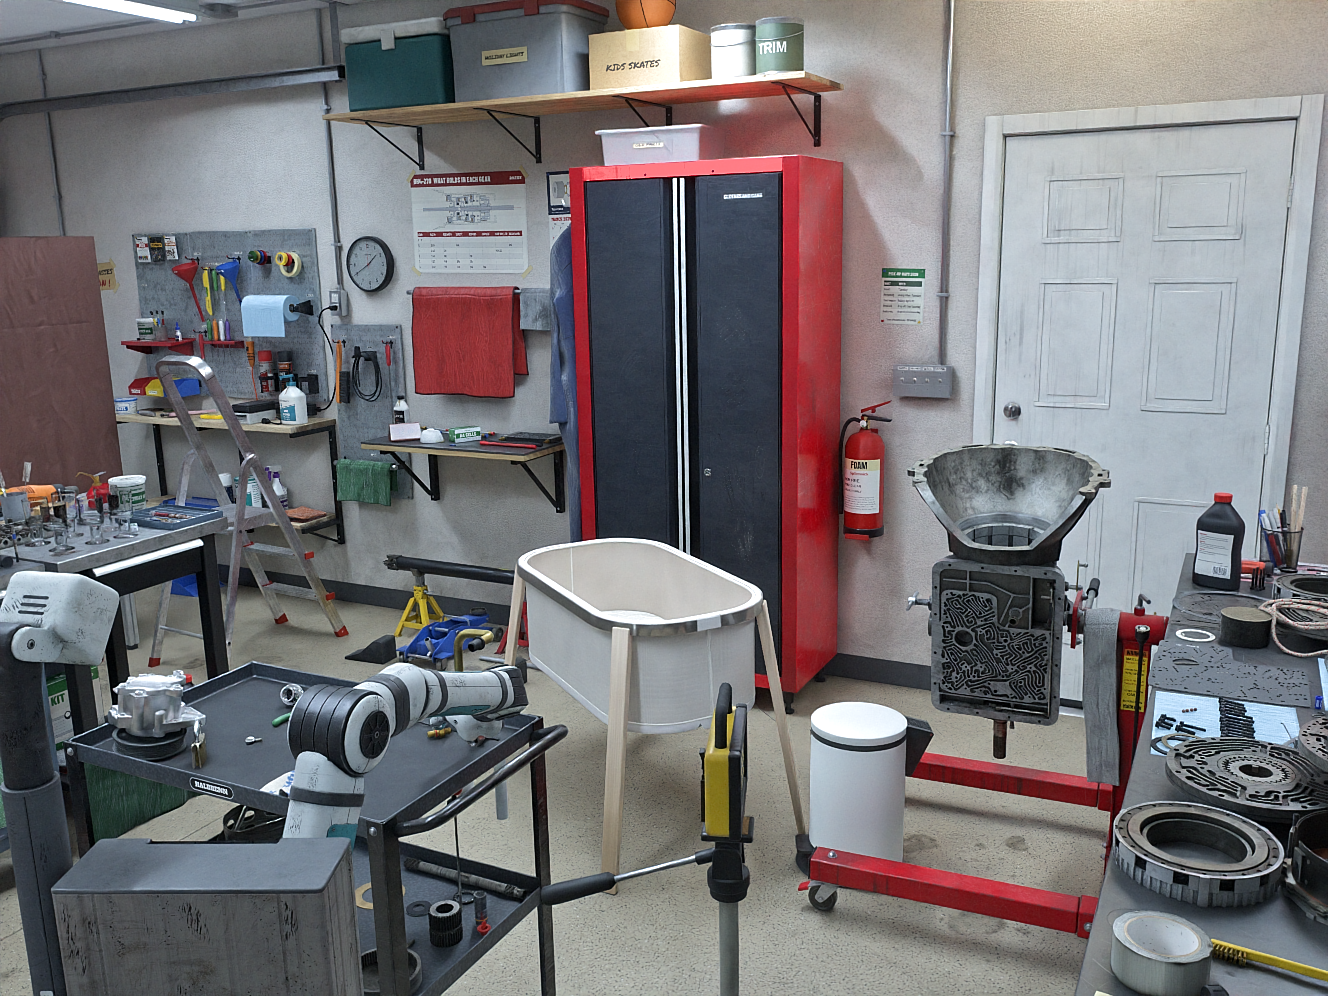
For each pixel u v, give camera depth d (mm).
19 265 4507
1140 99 3740
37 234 6268
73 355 4744
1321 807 1595
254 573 5293
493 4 4239
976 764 3490
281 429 5340
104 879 1109
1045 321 4014
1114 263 3877
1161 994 1279
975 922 2956
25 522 3484
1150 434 3936
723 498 4193
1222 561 2739
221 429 5939
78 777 2064
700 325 4096
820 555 4334
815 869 2974
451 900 2083
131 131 5794
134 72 5703
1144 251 3828
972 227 4058
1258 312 3715
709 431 4163
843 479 4467
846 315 4328
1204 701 2096
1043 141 3899
